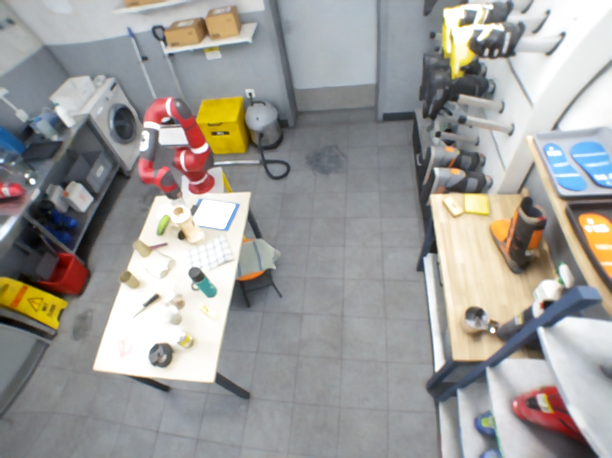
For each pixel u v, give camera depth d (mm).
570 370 763
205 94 3519
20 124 2938
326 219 2923
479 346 1385
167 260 2020
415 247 2625
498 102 1773
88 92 3182
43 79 3153
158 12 2812
